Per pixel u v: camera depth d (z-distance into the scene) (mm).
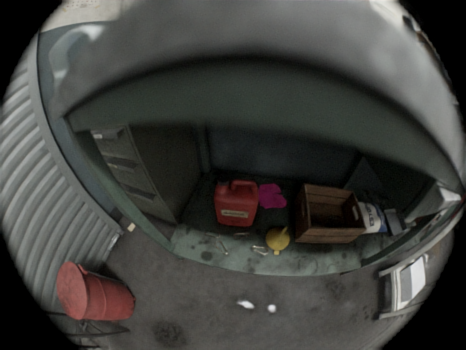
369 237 468
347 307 282
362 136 57
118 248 634
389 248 230
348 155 684
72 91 51
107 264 514
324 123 61
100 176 205
